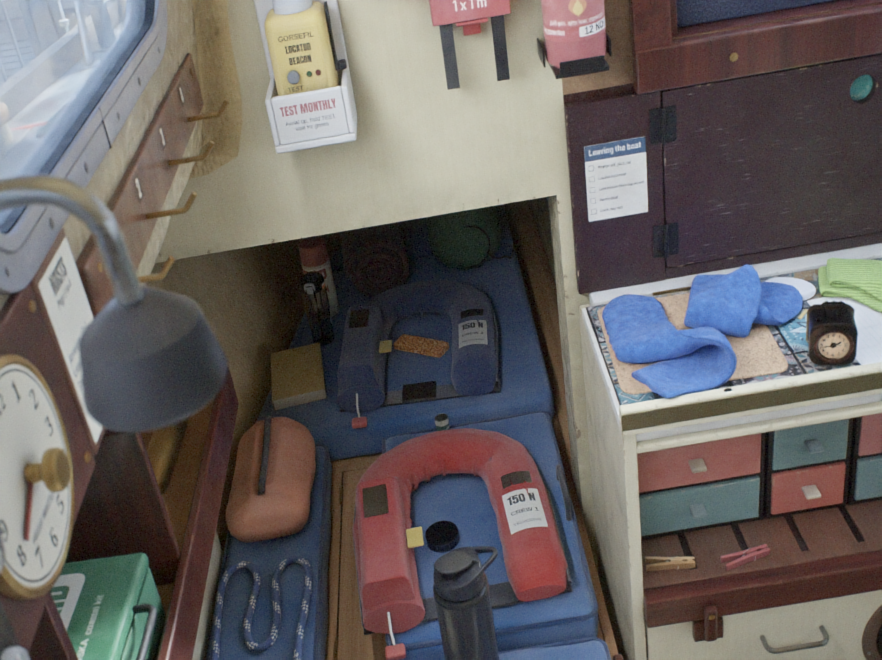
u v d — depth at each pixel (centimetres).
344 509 191.7
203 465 140.1
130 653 110.1
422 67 140.8
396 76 141.1
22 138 74.5
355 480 198.3
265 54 137.7
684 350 136.1
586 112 143.9
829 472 151.3
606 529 164.7
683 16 143.5
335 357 221.6
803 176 150.7
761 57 141.0
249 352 226.3
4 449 60.6
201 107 130.0
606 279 156.7
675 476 149.6
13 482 61.1
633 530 140.0
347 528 187.2
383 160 146.8
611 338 144.7
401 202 150.1
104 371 41.3
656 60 140.2
